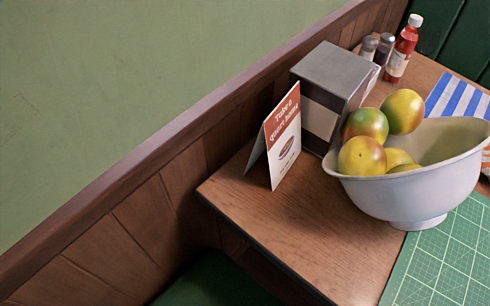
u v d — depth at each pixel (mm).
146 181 402
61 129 264
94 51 248
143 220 461
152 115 357
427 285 376
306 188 487
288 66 535
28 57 203
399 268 395
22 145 238
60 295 389
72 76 244
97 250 406
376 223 444
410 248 412
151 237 512
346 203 468
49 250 314
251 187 490
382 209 350
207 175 553
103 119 300
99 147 317
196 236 675
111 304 534
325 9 549
